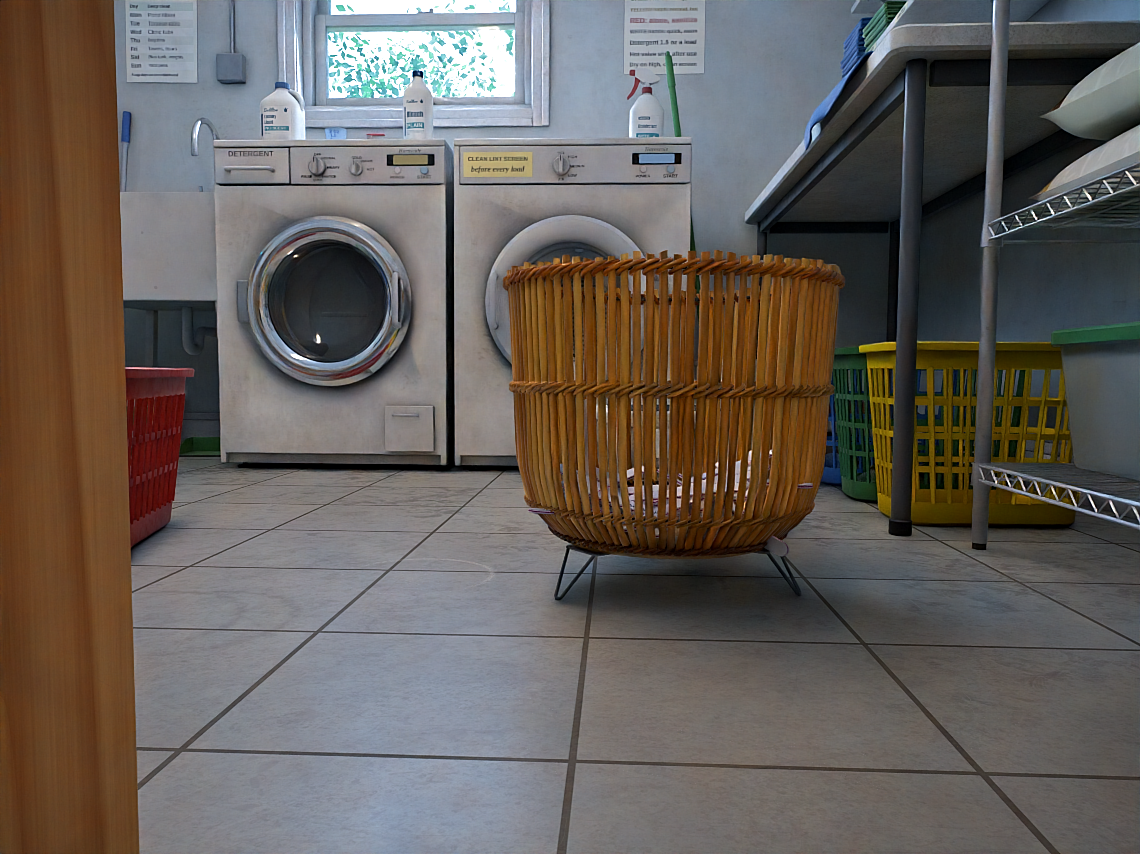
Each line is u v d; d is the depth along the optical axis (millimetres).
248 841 536
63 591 200
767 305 989
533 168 2455
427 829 552
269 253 2466
